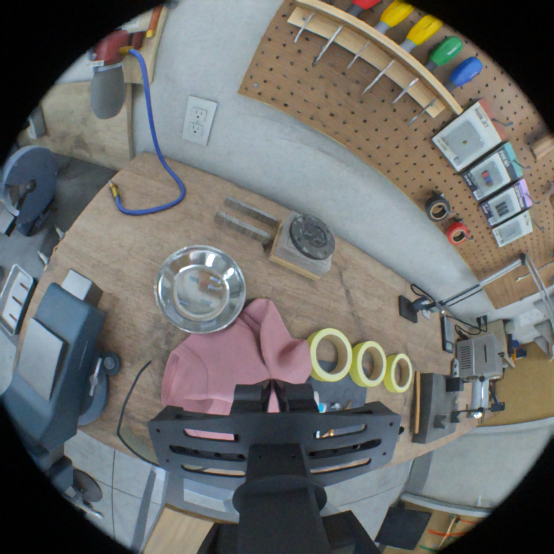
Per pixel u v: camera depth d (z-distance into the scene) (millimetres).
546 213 181
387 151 288
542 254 269
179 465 78
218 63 198
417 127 225
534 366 711
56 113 164
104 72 107
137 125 307
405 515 881
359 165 353
